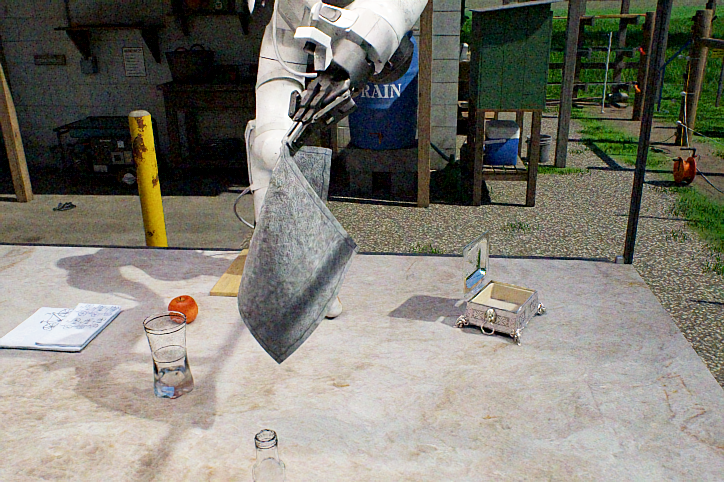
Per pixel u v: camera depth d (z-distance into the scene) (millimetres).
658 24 1494
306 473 967
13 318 1464
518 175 4869
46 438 1055
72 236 4459
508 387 1172
